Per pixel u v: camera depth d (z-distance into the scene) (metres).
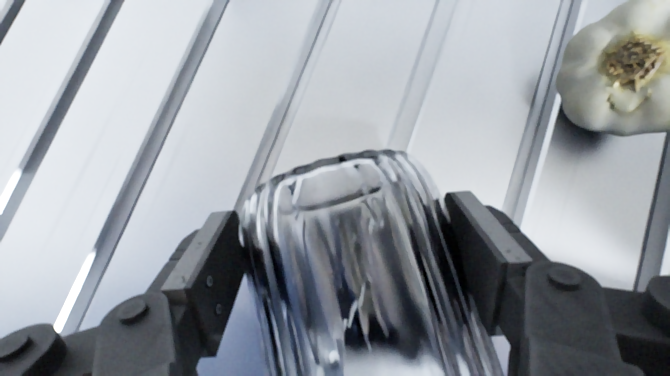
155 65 0.160
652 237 0.136
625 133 0.119
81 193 0.151
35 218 0.150
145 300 0.066
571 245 0.130
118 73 0.161
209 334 0.077
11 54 0.168
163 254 0.142
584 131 0.138
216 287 0.083
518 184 0.148
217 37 0.160
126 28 0.165
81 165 0.153
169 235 0.144
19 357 0.056
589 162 0.135
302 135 0.147
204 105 0.154
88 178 0.152
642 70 0.108
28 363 0.055
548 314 0.055
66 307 0.142
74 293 0.143
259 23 0.160
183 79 0.164
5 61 0.167
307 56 0.166
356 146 0.144
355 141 0.145
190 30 0.162
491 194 0.136
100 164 0.153
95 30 0.168
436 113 0.144
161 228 0.145
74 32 0.167
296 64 0.156
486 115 0.142
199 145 0.150
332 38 0.155
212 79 0.156
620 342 0.056
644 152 0.134
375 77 0.150
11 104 0.162
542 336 0.051
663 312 0.054
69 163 0.154
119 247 0.145
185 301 0.071
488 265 0.075
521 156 0.150
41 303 0.143
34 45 0.168
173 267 0.083
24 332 0.061
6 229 0.159
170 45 0.161
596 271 0.128
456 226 0.094
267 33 0.158
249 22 0.160
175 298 0.071
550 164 0.136
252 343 0.133
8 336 0.061
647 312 0.057
